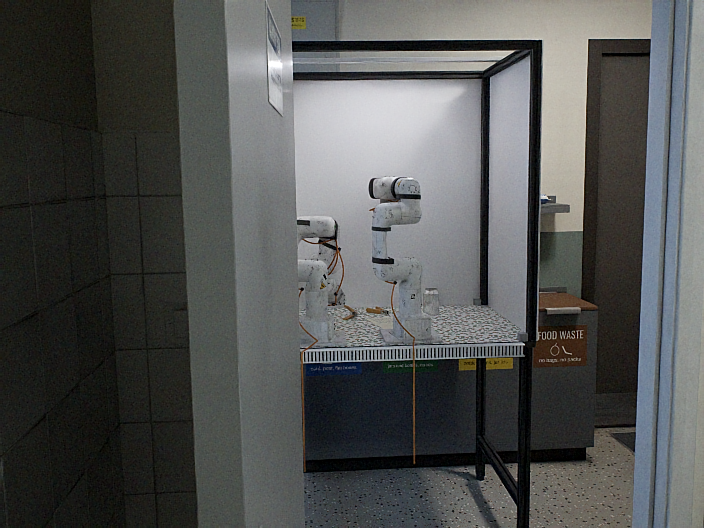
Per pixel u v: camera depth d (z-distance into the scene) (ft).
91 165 4.105
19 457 2.967
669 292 4.819
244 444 1.873
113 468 4.403
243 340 1.892
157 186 4.394
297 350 4.299
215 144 1.737
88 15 4.197
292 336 3.866
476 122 9.883
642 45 11.522
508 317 9.067
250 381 2.023
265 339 2.454
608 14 11.454
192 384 1.816
